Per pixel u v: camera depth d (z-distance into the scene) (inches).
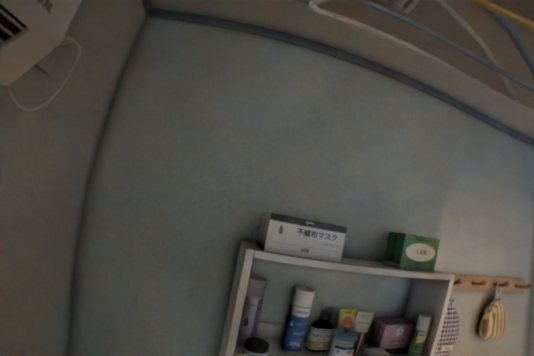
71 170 24.52
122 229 29.27
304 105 34.08
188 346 28.94
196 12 32.28
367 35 30.66
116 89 30.65
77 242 27.96
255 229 31.43
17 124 15.25
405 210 34.90
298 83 34.28
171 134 31.23
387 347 28.50
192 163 31.29
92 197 29.02
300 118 33.82
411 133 36.28
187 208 30.71
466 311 35.34
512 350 36.25
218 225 31.05
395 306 33.39
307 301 28.05
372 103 35.70
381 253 33.75
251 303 27.25
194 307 29.63
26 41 10.32
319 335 28.31
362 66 36.05
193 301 29.69
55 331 23.43
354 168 34.27
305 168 33.26
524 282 37.24
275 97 33.60
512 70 26.96
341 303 32.29
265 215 27.79
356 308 32.52
